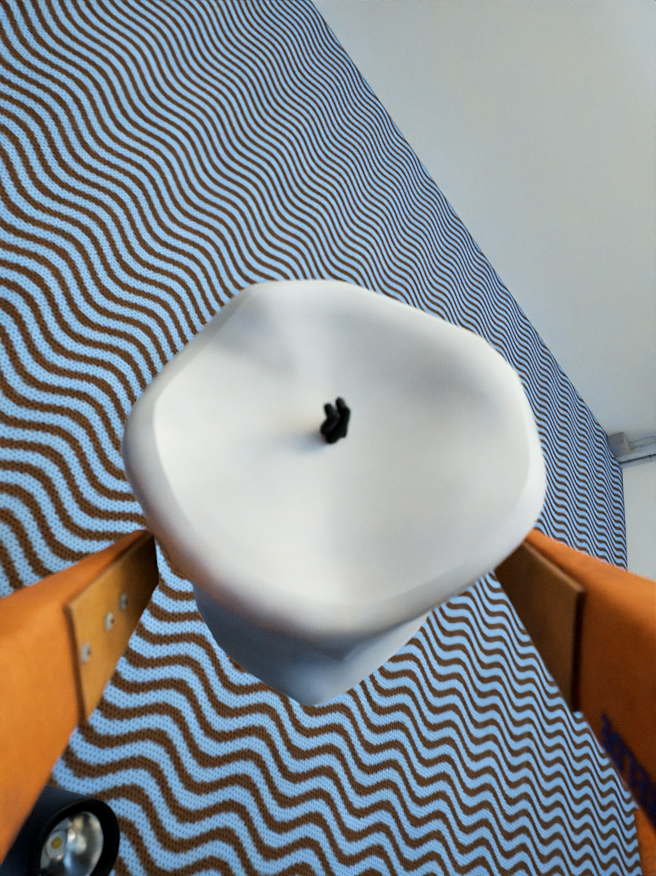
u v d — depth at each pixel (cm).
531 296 85.4
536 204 75.5
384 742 41.6
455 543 9.1
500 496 9.3
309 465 10.2
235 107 50.1
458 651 51.2
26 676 6.9
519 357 81.5
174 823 29.4
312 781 36.2
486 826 47.2
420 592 9.1
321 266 52.7
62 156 35.9
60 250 33.9
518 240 79.8
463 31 64.1
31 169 34.0
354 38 67.6
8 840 6.5
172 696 31.2
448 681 49.0
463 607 53.7
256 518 9.4
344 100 65.1
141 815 28.4
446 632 50.7
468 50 65.2
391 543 9.4
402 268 63.8
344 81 66.5
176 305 39.1
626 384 92.0
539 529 70.4
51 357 31.7
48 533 29.0
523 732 55.1
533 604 9.6
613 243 76.4
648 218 72.9
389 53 67.7
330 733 38.3
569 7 60.0
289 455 10.2
